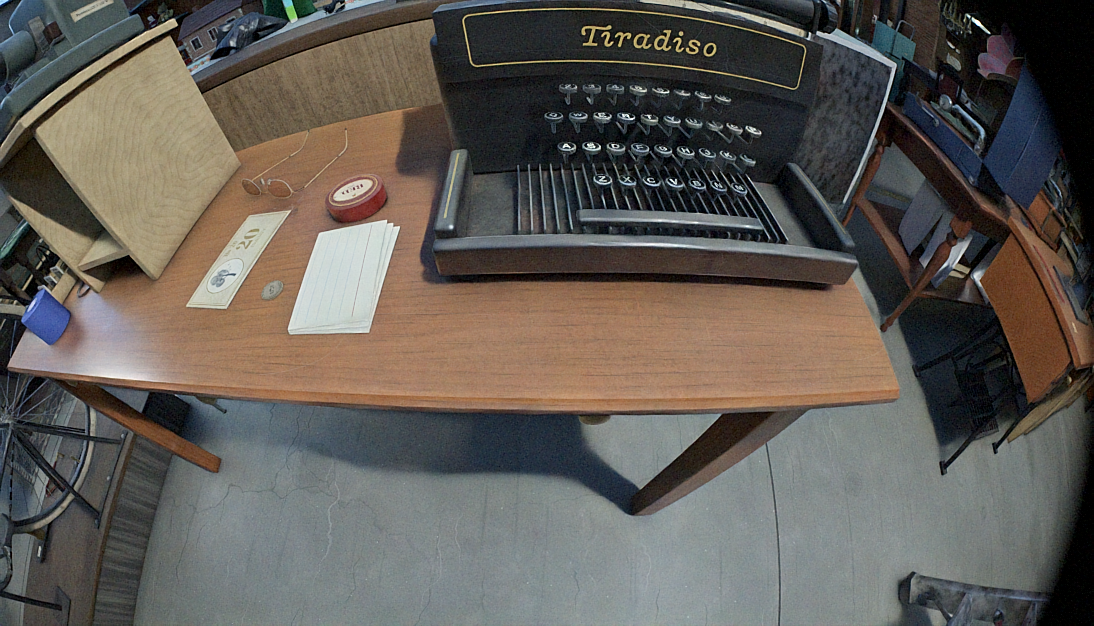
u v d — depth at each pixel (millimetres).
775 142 250
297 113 596
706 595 656
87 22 222
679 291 264
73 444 1000
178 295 389
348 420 1084
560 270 273
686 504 783
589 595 728
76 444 996
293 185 462
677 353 238
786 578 608
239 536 941
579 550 788
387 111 591
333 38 471
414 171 415
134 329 379
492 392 251
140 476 979
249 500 998
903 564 462
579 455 909
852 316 216
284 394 286
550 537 819
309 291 332
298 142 549
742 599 621
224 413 1182
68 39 210
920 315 801
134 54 296
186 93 408
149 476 1016
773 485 739
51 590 686
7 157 220
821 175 803
